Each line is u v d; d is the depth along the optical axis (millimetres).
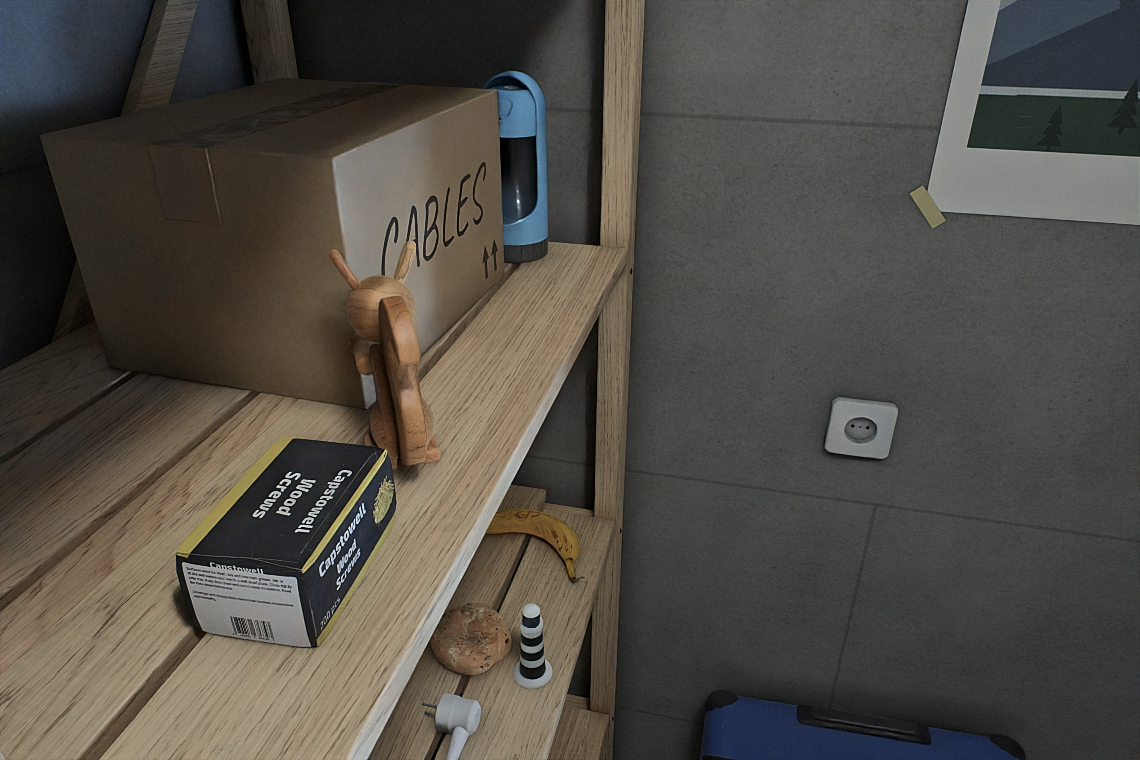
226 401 624
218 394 634
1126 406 961
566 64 930
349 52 983
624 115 877
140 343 647
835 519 1128
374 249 591
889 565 1142
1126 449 985
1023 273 918
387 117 645
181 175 560
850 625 1207
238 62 955
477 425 594
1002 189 881
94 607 430
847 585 1175
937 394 1009
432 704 823
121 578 450
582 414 1145
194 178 558
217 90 924
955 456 1042
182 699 378
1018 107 841
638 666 1350
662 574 1247
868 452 1055
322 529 408
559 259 909
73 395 631
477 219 769
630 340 1074
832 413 1041
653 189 973
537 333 736
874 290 967
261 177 544
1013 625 1140
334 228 546
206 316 613
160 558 464
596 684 1300
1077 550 1063
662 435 1130
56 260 738
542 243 902
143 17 805
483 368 674
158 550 471
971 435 1023
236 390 639
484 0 918
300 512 419
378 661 399
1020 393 983
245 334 610
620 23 835
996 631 1151
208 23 897
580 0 895
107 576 451
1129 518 1025
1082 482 1017
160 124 615
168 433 583
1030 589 1106
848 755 1156
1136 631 1098
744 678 1307
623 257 928
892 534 1117
